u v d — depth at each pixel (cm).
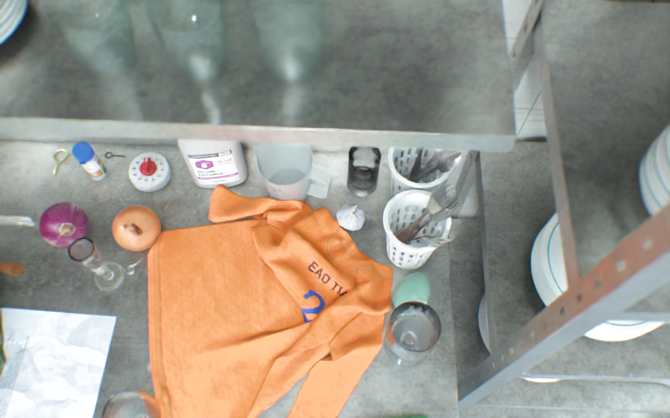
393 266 107.3
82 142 106.4
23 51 65.1
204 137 63.8
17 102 62.3
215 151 100.9
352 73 65.0
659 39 78.4
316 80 64.4
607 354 96.6
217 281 105.1
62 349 99.6
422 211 112.2
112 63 64.7
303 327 100.7
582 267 64.5
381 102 63.4
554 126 73.0
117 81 63.7
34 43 65.6
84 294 103.8
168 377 97.9
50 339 100.3
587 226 66.6
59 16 67.3
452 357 100.7
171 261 106.5
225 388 97.4
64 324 101.4
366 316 102.9
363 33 67.4
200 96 63.2
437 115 62.9
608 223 66.8
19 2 64.5
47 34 66.2
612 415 161.7
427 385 98.7
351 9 68.8
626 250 52.5
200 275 105.5
